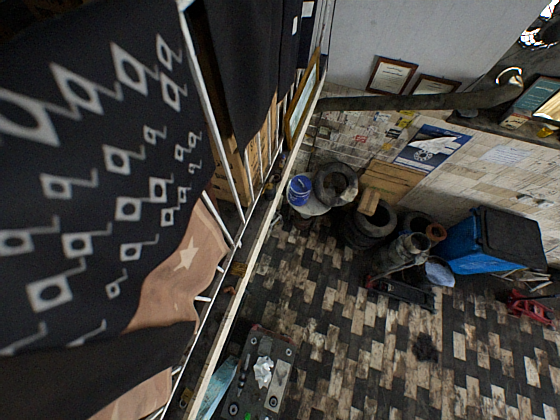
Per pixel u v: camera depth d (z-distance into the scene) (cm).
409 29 144.0
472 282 308.0
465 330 281.5
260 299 291.6
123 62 22.2
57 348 22.0
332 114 217.0
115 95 22.1
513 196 231.3
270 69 68.1
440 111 180.7
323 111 197.7
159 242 32.7
